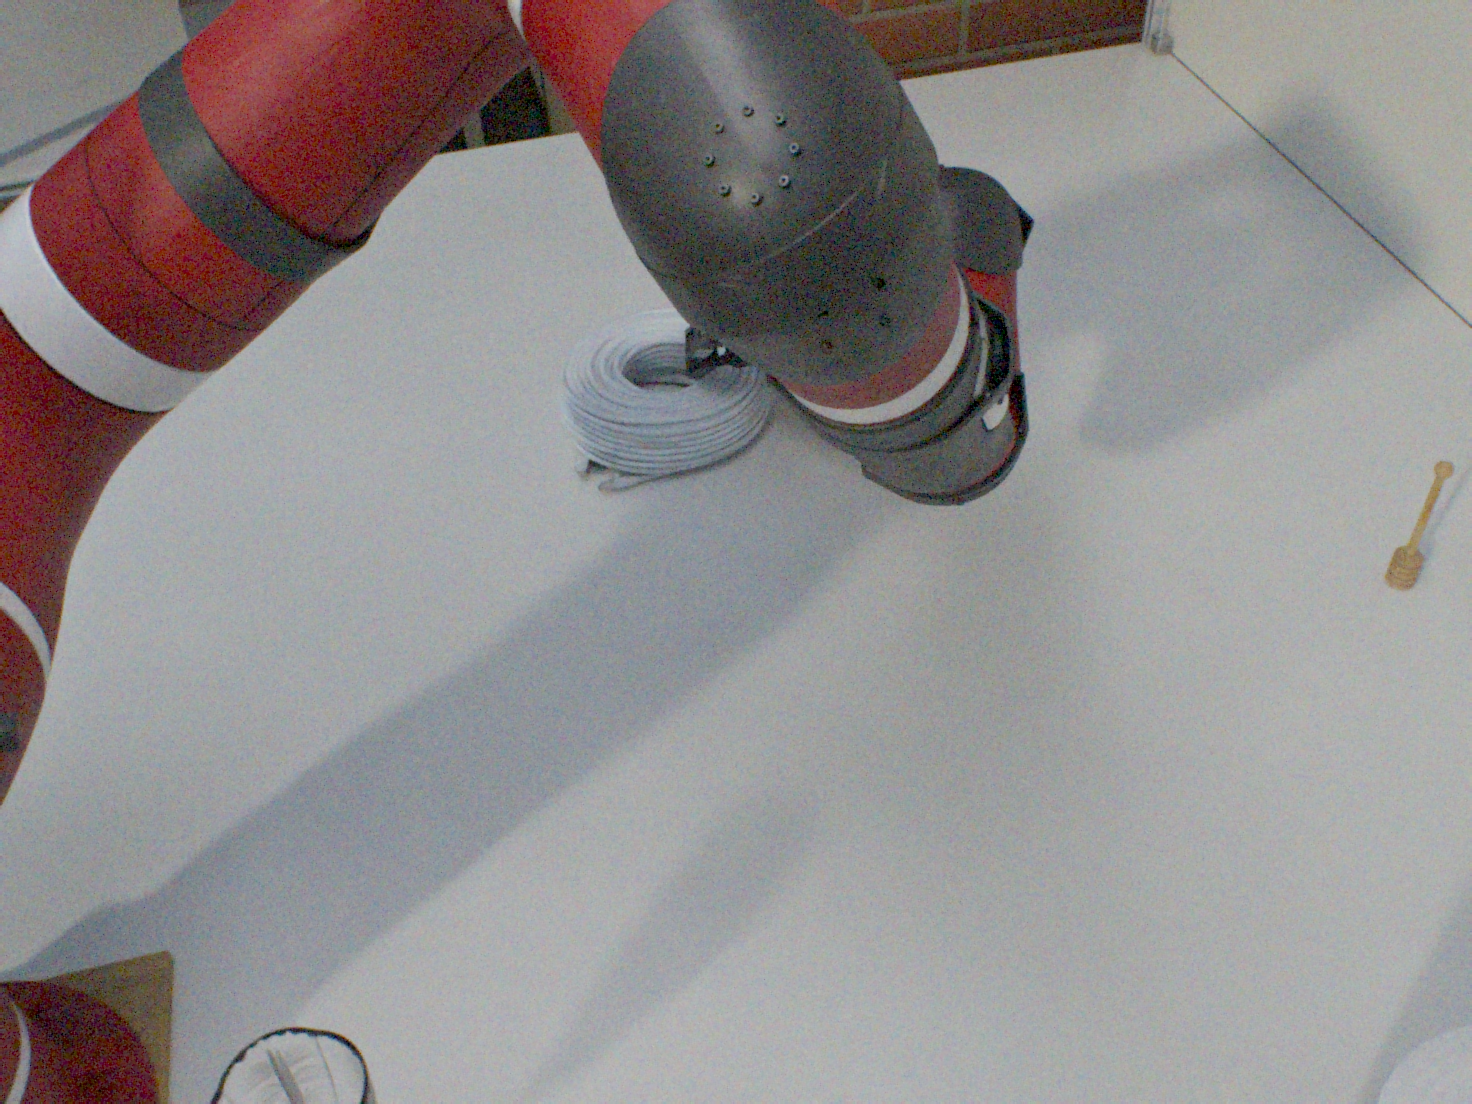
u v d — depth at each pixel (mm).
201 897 878
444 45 554
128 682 1009
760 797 914
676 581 1057
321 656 1019
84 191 575
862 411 599
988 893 856
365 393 1239
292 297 620
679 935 845
